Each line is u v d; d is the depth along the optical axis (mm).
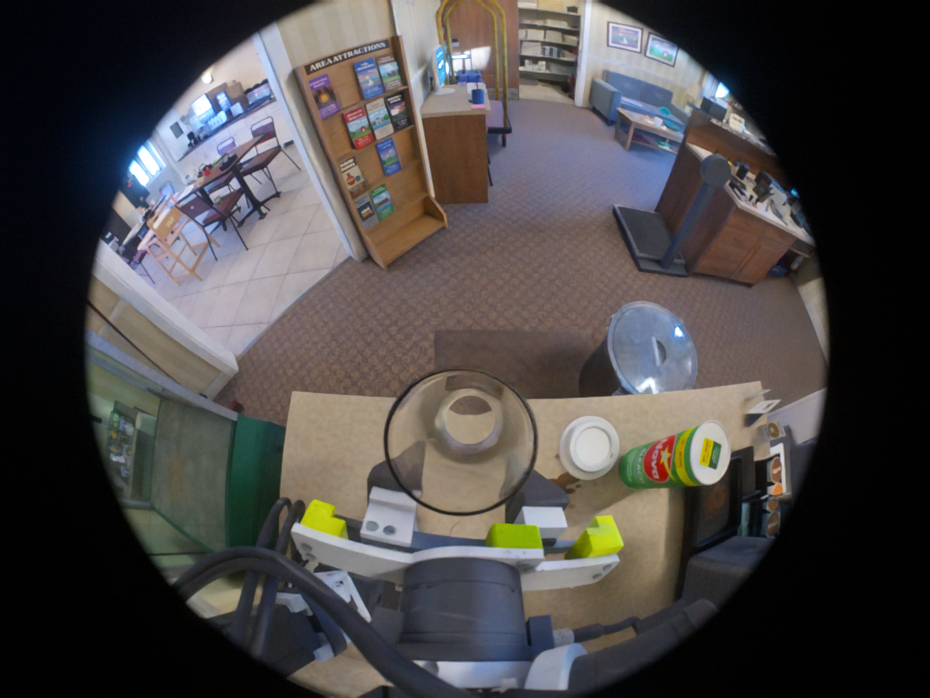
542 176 2049
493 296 1569
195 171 1640
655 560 278
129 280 644
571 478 360
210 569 65
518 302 1541
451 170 1675
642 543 298
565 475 363
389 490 130
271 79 636
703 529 262
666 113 2199
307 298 1690
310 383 1439
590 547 108
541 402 413
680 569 248
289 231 2039
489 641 59
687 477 200
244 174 2056
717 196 1029
